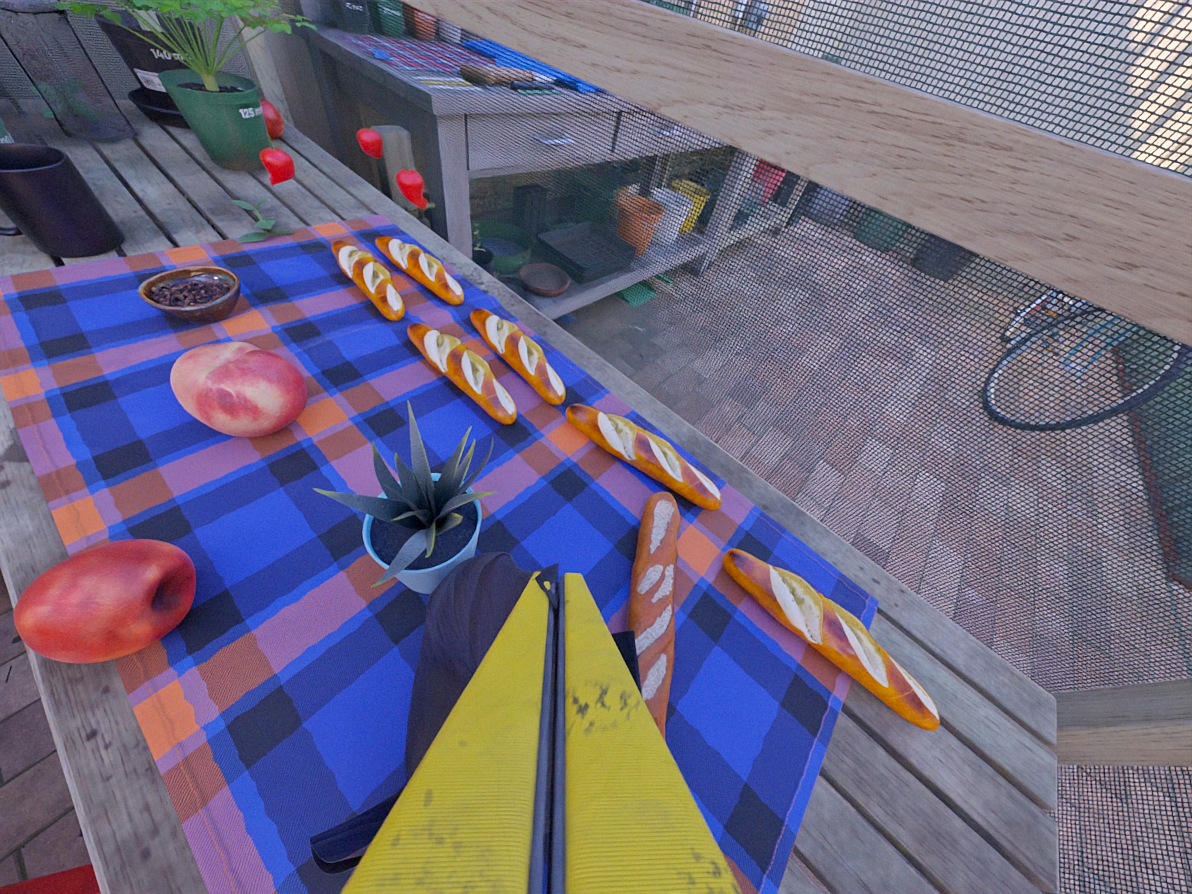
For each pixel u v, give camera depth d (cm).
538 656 6.6
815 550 42.1
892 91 28.3
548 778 17.4
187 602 26.9
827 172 32.9
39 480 31.9
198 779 23.3
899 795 29.5
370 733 26.0
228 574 30.2
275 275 53.6
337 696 26.9
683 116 38.2
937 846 28.0
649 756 5.1
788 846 26.4
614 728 5.4
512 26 45.5
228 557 31.0
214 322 46.1
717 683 31.9
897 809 28.9
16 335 40.0
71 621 21.7
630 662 29.4
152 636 24.6
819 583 39.5
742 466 47.7
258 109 67.2
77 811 21.8
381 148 49.9
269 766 24.2
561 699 5.9
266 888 21.3
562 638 7.2
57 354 39.5
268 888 21.3
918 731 32.6
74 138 66.6
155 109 73.0
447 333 52.8
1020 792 32.2
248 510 33.5
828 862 26.4
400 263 57.6
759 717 30.9
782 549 41.2
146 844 21.5
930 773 30.9
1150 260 24.5
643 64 38.3
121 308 44.9
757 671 33.1
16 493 31.2
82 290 45.5
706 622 34.8
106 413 36.6
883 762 30.7
